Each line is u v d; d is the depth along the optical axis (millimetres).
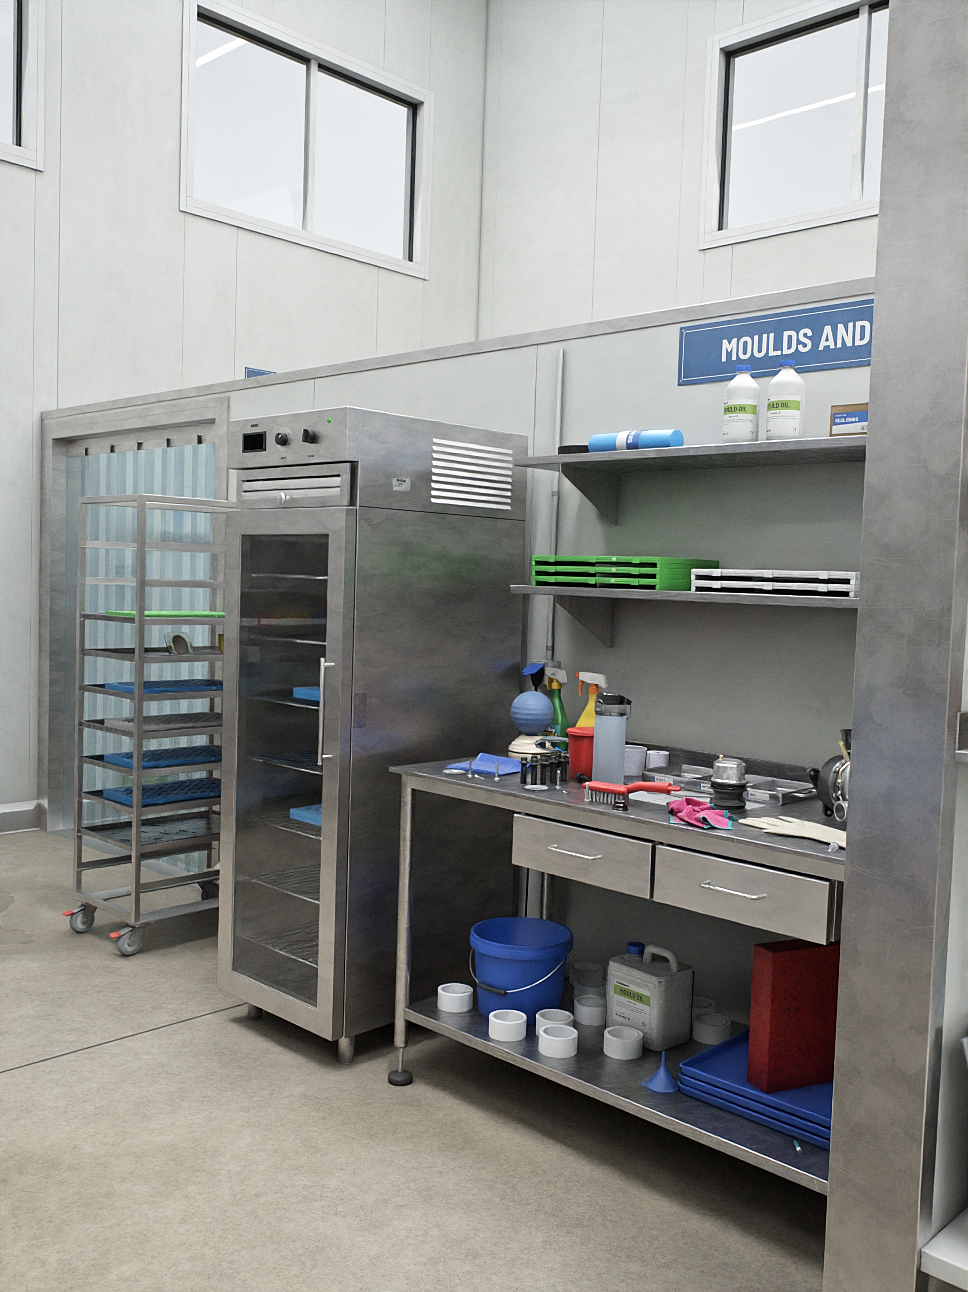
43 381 6307
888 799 1273
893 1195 1278
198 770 4489
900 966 1268
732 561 3365
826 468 3158
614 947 3688
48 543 6262
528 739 3473
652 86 7506
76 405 6449
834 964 2768
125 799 4483
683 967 3134
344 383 4550
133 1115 3087
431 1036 3685
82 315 6440
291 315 7434
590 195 7871
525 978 3201
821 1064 2772
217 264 7026
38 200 6224
